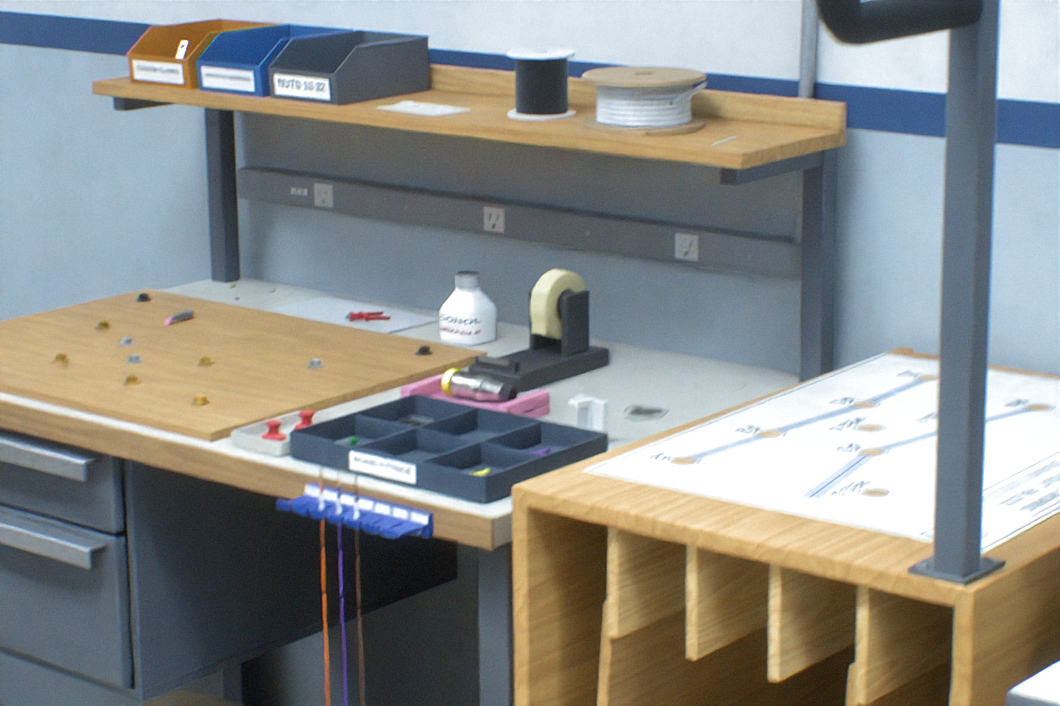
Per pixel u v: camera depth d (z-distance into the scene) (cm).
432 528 241.9
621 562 223.4
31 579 288.4
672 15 292.5
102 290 369.1
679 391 282.7
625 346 304.4
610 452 238.3
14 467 286.4
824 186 277.0
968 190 192.5
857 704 210.1
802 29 279.0
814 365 282.2
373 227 330.6
